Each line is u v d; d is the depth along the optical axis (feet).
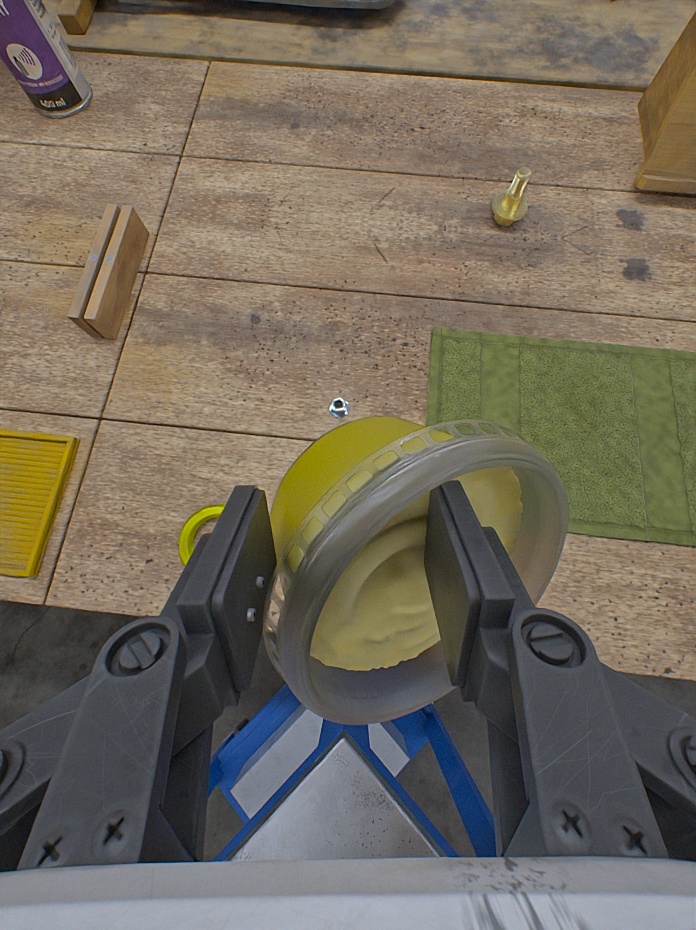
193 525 0.917
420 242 1.182
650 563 0.921
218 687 0.223
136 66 1.401
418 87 1.370
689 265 1.158
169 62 1.407
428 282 1.142
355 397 1.040
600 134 1.307
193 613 0.210
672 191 1.172
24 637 3.518
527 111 1.337
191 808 0.191
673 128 1.102
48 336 1.092
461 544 0.250
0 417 1.024
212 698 0.218
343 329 1.098
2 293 1.132
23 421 1.021
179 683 0.188
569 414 1.011
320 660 0.372
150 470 0.984
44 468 0.979
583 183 1.247
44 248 1.177
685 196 1.239
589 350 1.063
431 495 0.317
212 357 1.073
